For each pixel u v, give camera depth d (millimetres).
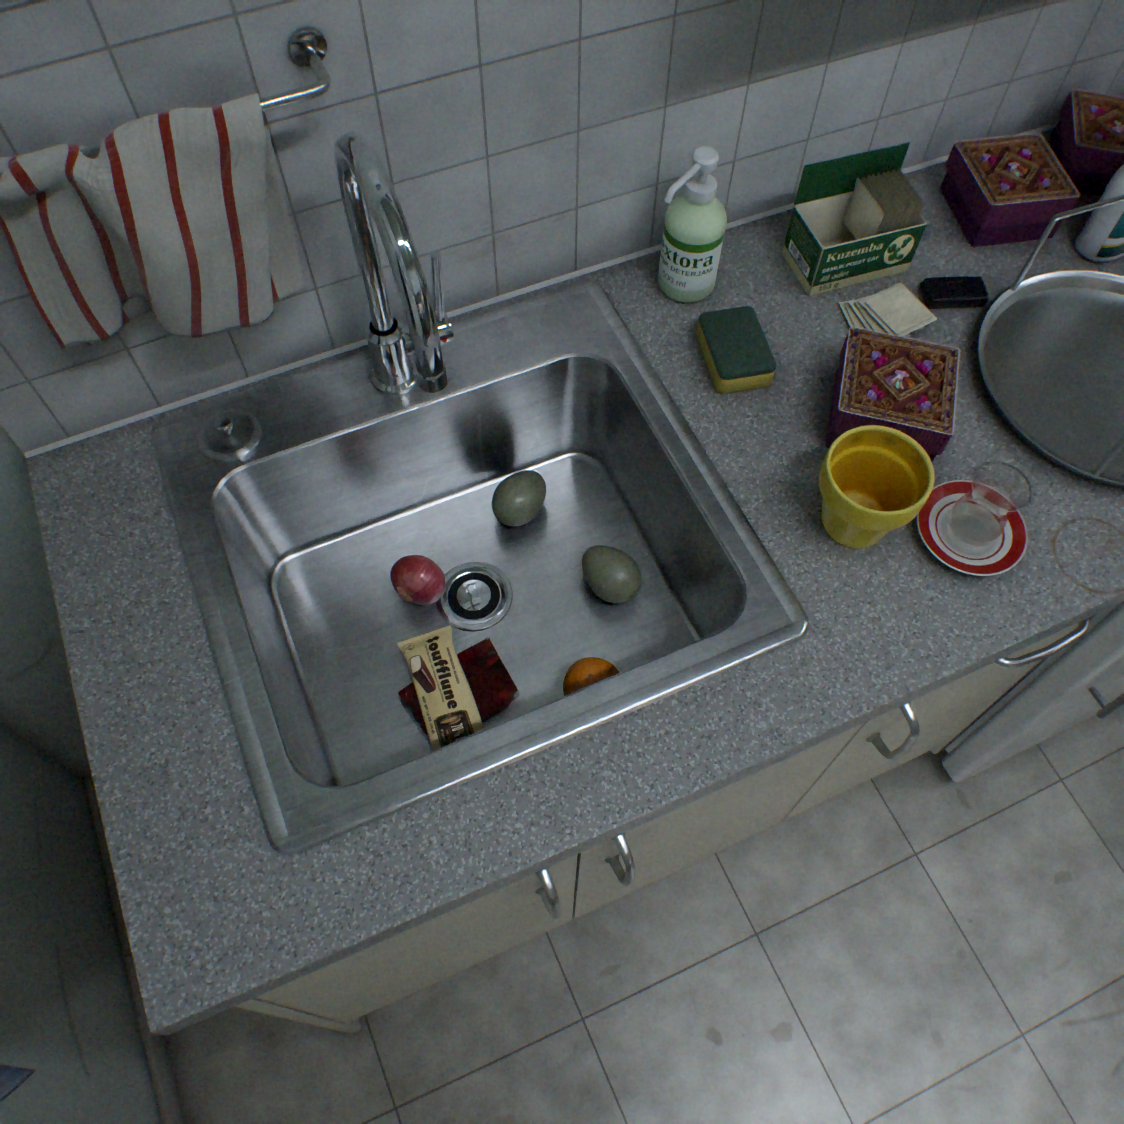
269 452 1022
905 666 913
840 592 950
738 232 1189
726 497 997
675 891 1687
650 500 1114
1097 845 1727
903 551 973
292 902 805
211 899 806
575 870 1162
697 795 874
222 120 735
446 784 851
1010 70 1168
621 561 1092
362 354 1085
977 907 1675
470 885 814
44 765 1549
